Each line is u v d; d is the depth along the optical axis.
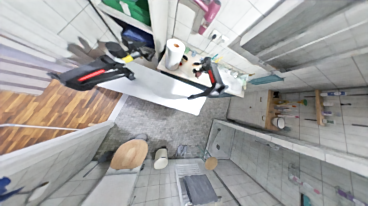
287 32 0.437
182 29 0.651
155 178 1.014
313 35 0.426
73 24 0.391
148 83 0.646
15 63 0.934
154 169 1.144
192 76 0.821
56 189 0.719
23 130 0.906
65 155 0.659
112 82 0.561
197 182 0.944
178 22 0.603
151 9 0.376
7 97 0.892
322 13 0.343
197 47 0.807
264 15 0.464
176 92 0.724
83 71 0.324
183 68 0.793
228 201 0.922
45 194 0.636
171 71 0.744
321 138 0.969
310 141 1.026
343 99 0.944
